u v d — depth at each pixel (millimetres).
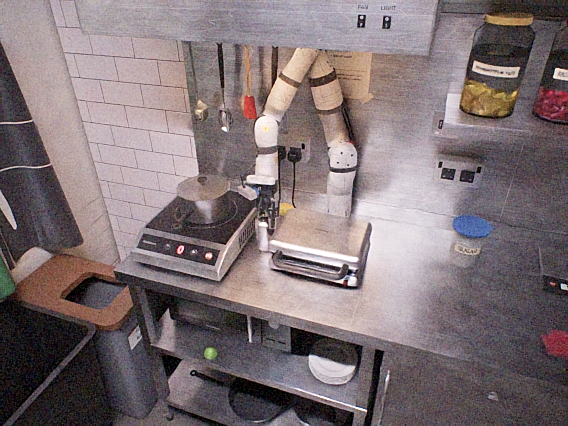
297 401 1770
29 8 1608
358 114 1487
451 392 1222
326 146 1498
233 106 1639
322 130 1564
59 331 1613
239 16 950
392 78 1387
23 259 1776
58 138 1839
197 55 1581
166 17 1010
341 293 1321
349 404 1423
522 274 1379
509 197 1456
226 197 1479
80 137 1955
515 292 1312
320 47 925
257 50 1493
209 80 1617
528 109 1219
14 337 1694
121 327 1609
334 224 1423
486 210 1508
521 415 1176
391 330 1196
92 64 1768
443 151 1453
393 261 1444
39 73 1696
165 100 1737
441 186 1519
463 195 1509
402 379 1263
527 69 1246
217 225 1465
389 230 1594
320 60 1333
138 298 1519
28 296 1680
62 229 1721
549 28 1178
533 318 1223
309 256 1318
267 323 1540
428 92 1372
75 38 1731
